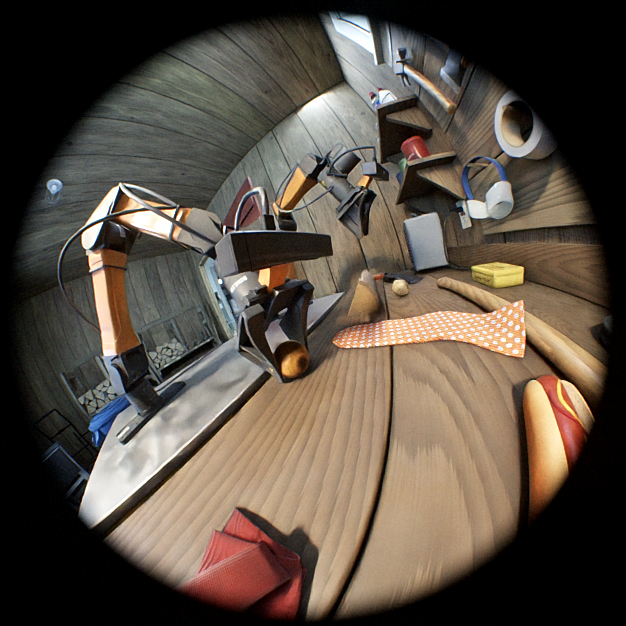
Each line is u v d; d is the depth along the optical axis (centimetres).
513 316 7.0
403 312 26.3
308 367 21.3
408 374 12.5
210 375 27.2
